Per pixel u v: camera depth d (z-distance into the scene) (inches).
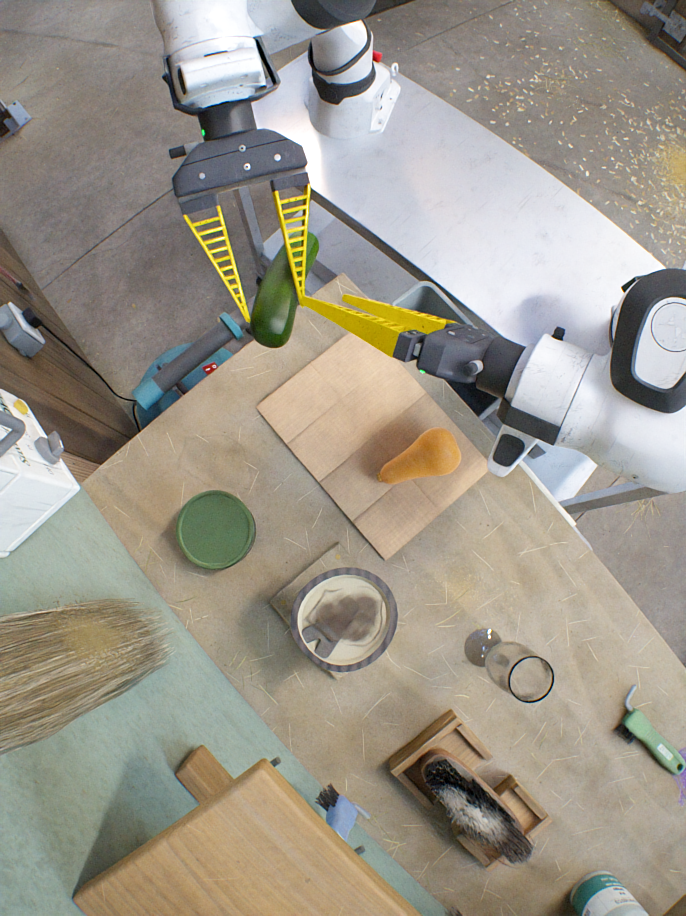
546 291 37.72
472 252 38.18
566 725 28.82
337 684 29.26
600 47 80.32
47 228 72.37
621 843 27.39
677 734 28.61
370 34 31.60
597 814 27.79
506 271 37.95
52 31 80.91
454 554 30.55
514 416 17.46
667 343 14.35
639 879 26.87
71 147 75.12
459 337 17.80
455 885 27.06
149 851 9.25
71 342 65.12
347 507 30.81
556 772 28.32
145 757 16.36
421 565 30.44
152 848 9.27
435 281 37.76
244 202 51.61
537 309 37.45
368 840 26.78
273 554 30.48
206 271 70.90
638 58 80.18
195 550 28.28
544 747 28.60
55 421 36.85
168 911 8.99
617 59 79.86
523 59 78.96
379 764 28.45
